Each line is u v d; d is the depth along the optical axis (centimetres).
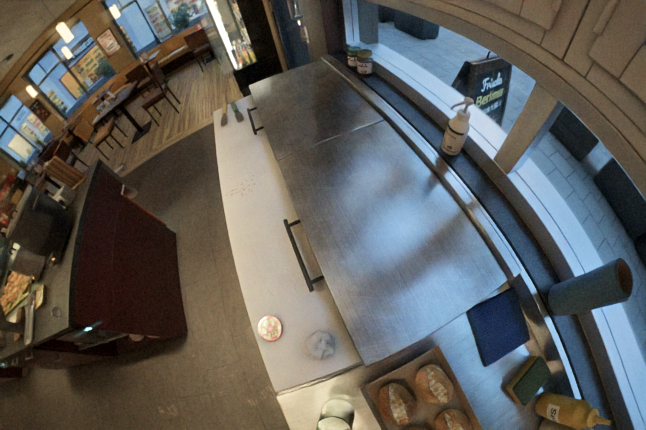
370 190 56.4
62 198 79.1
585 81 16.8
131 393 108.4
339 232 52.2
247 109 84.2
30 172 311.6
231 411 105.3
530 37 22.0
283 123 73.9
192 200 189.0
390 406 33.0
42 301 52.6
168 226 179.4
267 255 56.9
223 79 307.1
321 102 77.1
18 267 48.0
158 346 128.6
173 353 125.8
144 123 296.3
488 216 46.8
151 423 96.9
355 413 37.0
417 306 42.2
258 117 85.8
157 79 220.1
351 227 52.4
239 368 119.4
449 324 43.2
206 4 138.0
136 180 222.5
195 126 249.6
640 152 11.9
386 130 66.0
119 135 305.0
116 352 112.9
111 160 266.6
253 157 74.5
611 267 18.6
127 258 106.0
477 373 36.6
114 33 256.2
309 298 50.5
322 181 59.6
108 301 78.6
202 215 178.9
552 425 21.5
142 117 312.5
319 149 65.4
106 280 82.9
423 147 58.8
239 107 92.6
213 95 283.7
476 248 45.6
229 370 119.0
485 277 42.2
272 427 99.6
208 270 154.1
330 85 82.5
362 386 39.8
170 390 111.9
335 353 44.0
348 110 72.8
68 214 72.5
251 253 57.7
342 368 42.3
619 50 8.6
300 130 70.8
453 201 51.9
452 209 51.0
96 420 89.3
